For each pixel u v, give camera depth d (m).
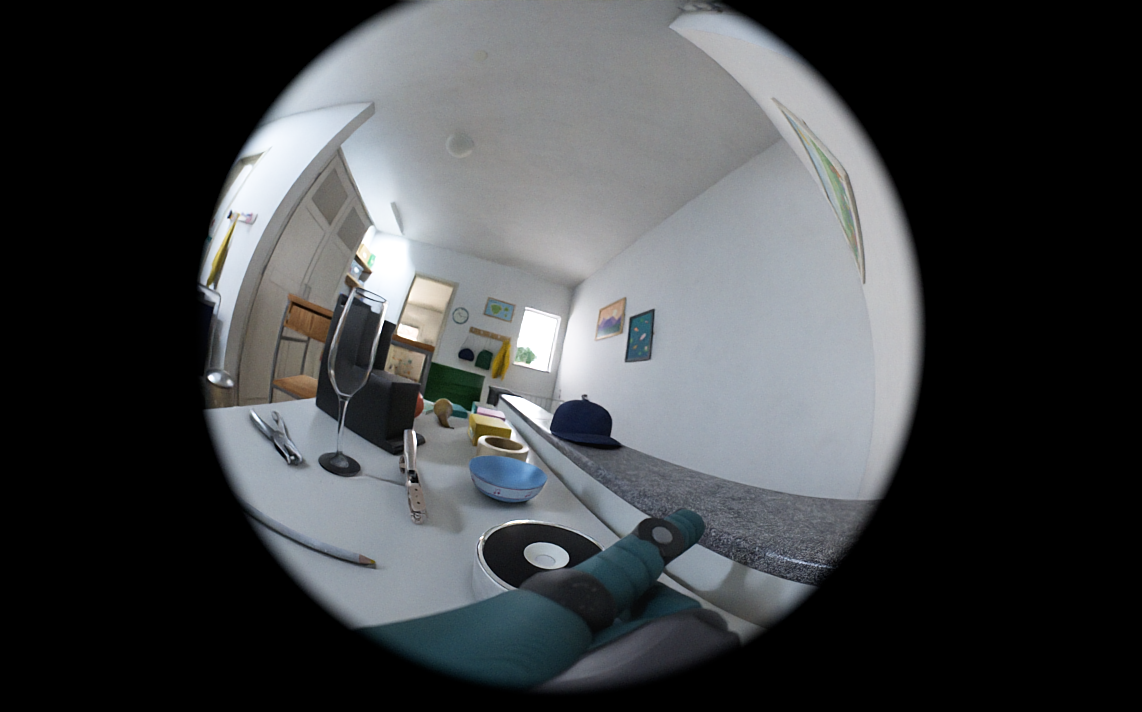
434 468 0.280
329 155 0.804
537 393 3.588
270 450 0.085
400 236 3.142
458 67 0.774
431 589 0.071
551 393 3.670
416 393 0.359
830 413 0.475
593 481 0.321
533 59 0.767
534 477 0.304
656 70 0.706
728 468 0.892
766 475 0.671
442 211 2.497
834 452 0.385
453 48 0.604
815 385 0.593
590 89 0.965
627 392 1.980
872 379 0.297
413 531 0.128
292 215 0.722
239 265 0.385
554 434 0.495
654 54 0.595
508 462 0.325
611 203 2.035
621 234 2.459
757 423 0.840
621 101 1.010
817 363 0.607
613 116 1.146
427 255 3.288
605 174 1.706
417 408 0.486
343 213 1.338
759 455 0.757
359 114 0.815
